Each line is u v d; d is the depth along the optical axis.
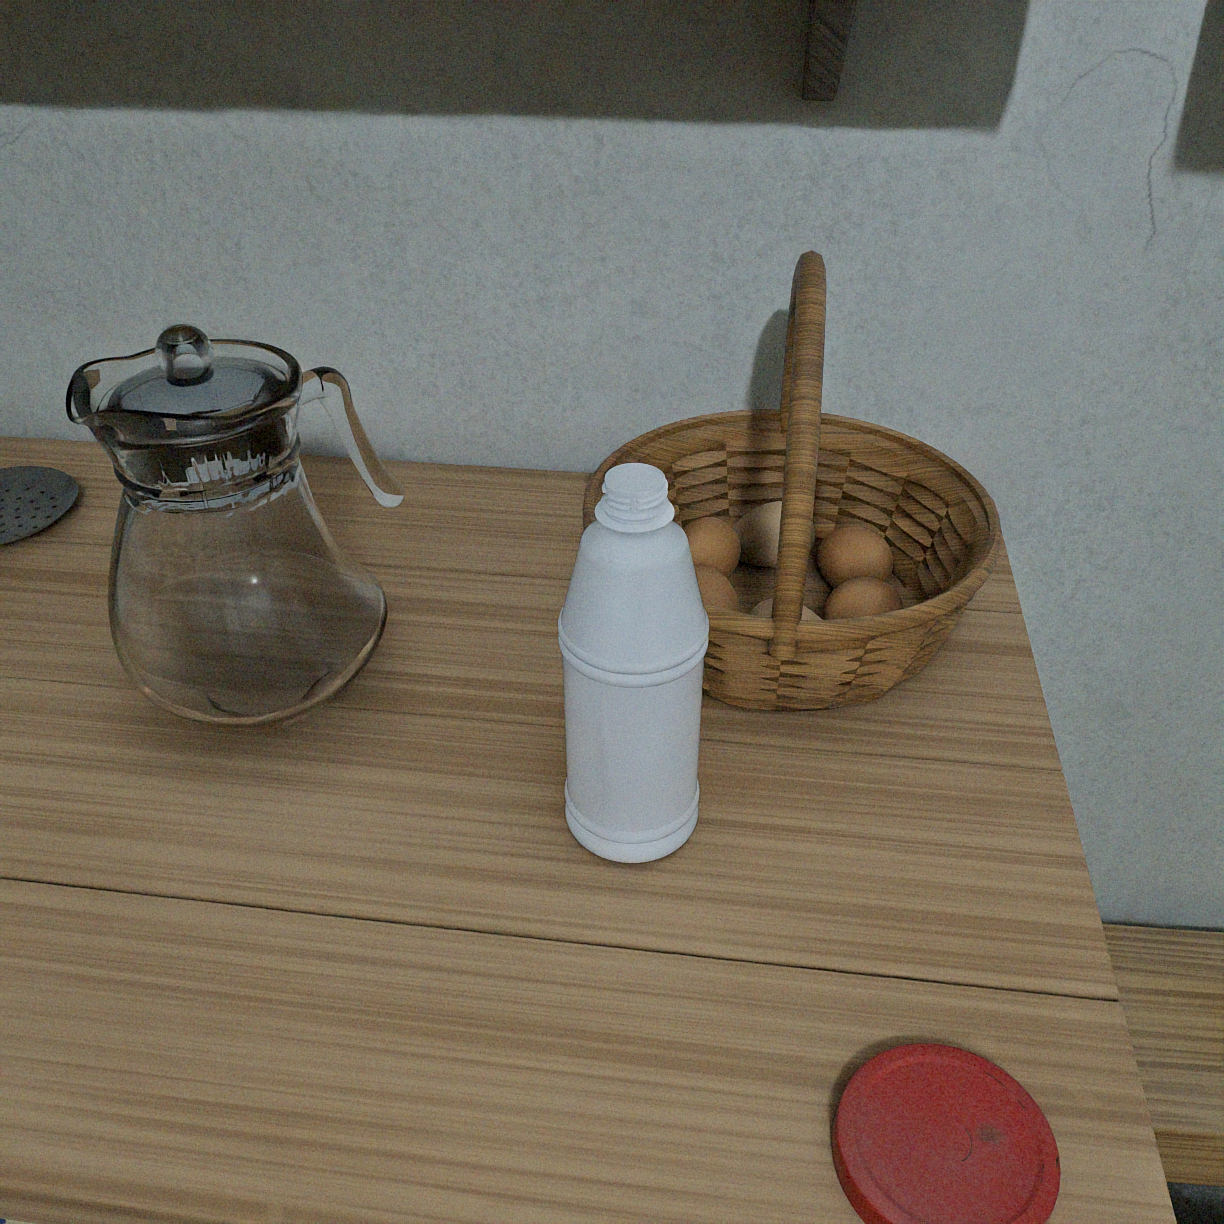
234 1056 0.474
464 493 0.842
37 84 0.754
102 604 0.732
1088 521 0.840
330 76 0.726
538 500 0.833
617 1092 0.460
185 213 0.793
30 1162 0.438
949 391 0.795
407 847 0.566
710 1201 0.425
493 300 0.801
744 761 0.613
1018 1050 0.474
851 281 0.759
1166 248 0.719
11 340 0.873
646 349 0.807
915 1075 0.452
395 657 0.687
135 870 0.554
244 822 0.579
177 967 0.510
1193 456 0.799
